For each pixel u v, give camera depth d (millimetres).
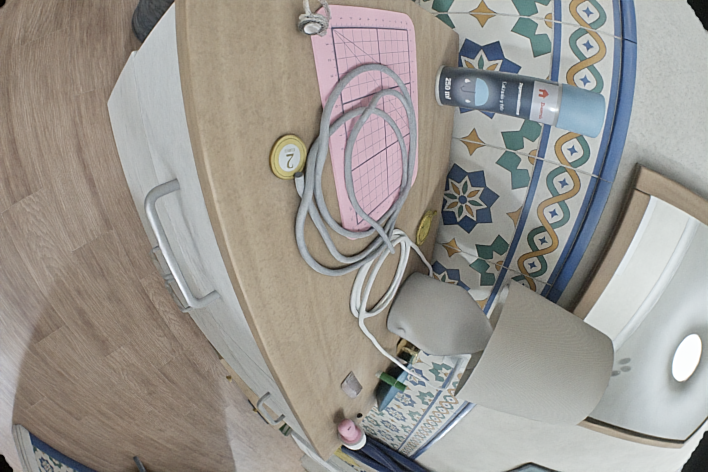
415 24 190
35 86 327
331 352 269
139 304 872
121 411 825
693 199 133
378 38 157
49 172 472
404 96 208
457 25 282
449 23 287
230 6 80
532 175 318
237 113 106
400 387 439
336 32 128
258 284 153
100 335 731
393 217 265
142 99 188
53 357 539
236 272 138
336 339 267
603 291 274
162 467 1066
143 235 830
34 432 344
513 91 210
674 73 104
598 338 222
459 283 482
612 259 252
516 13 223
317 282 203
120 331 811
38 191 451
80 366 649
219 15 78
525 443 524
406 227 318
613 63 171
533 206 333
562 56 215
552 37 211
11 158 333
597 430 320
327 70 135
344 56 140
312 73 130
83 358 663
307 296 198
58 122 448
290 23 106
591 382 192
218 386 1374
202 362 1230
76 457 532
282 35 106
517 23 231
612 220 253
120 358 819
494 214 382
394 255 316
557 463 457
